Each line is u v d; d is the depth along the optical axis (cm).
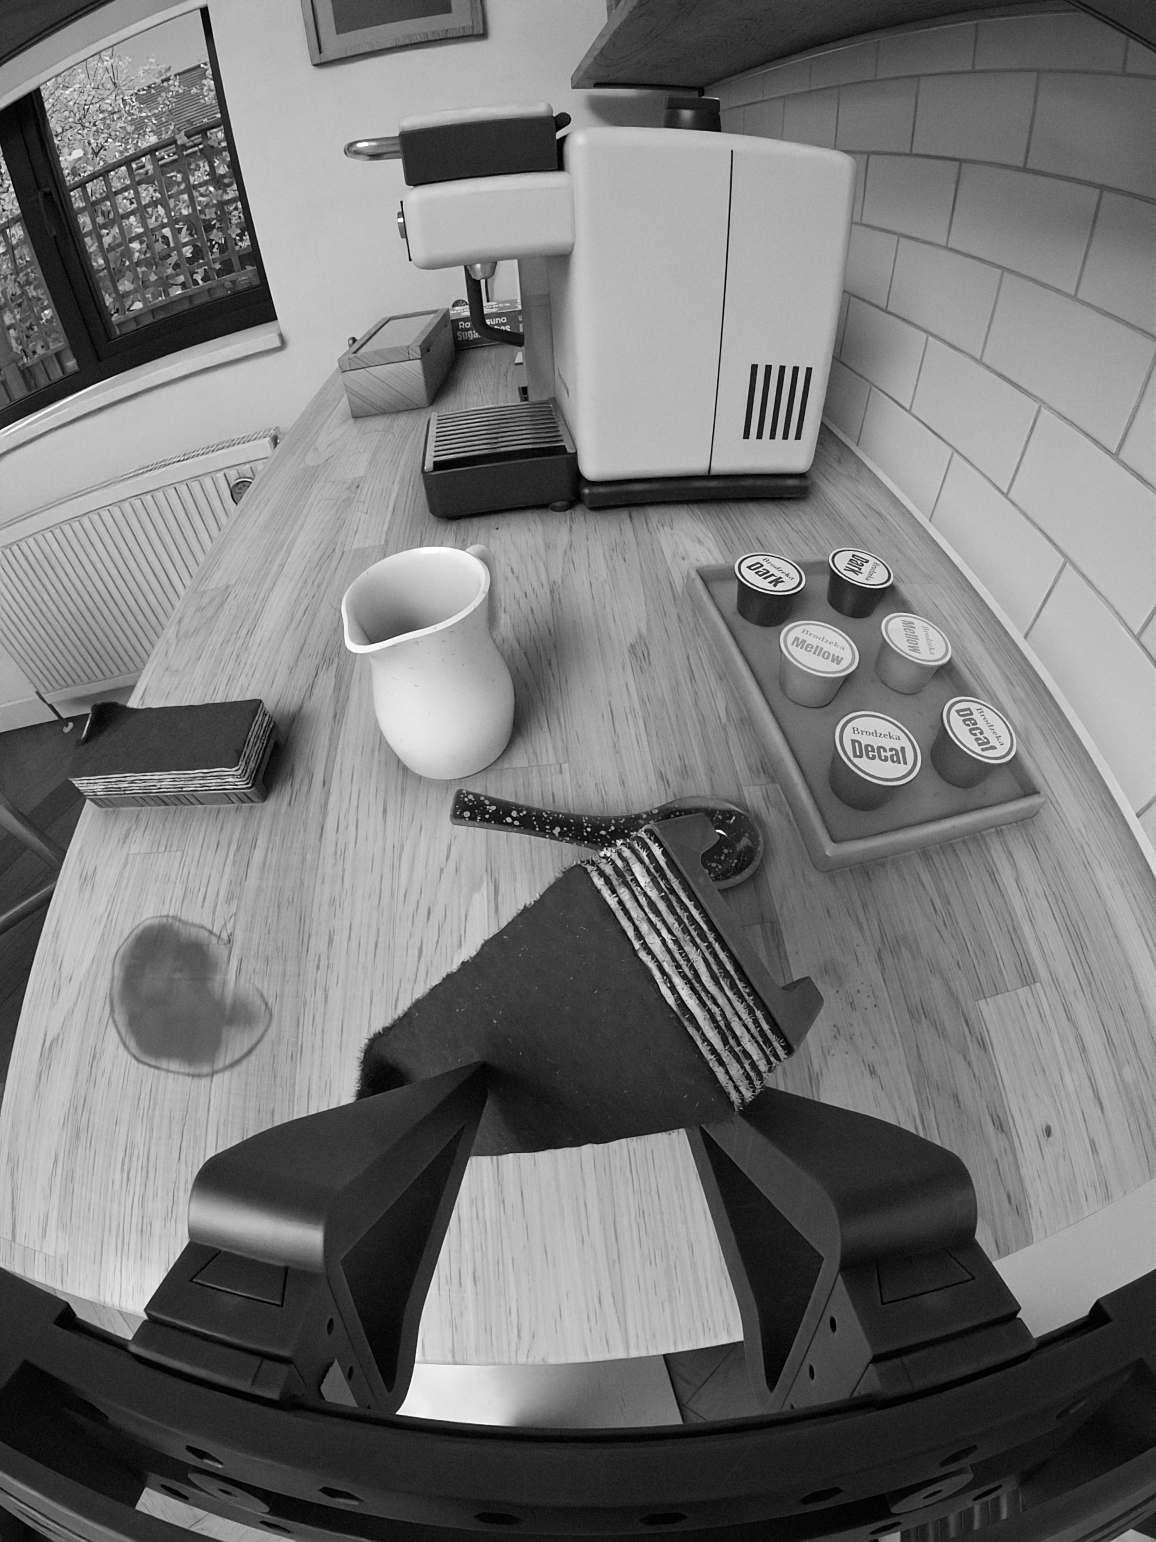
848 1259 5.2
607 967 9.3
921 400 39.7
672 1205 18.7
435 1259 8.9
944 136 23.7
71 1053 22.0
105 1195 18.3
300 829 29.1
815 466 49.9
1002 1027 21.1
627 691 33.3
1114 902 23.6
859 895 25.4
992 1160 18.0
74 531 111.4
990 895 24.7
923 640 30.0
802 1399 5.2
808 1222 6.1
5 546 108.7
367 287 90.9
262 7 41.2
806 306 31.7
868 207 36.3
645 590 38.6
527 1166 19.9
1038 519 30.5
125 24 37.0
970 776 26.6
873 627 35.0
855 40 25.9
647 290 30.8
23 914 110.3
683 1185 19.2
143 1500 48.6
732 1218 8.9
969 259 28.0
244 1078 21.9
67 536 111.9
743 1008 9.2
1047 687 32.4
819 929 24.7
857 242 40.1
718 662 34.4
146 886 27.4
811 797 26.5
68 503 104.8
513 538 43.2
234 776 28.2
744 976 9.7
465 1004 12.9
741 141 22.8
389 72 57.0
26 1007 23.2
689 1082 8.6
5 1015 109.2
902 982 22.9
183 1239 17.7
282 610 40.1
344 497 49.9
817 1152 6.9
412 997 24.0
